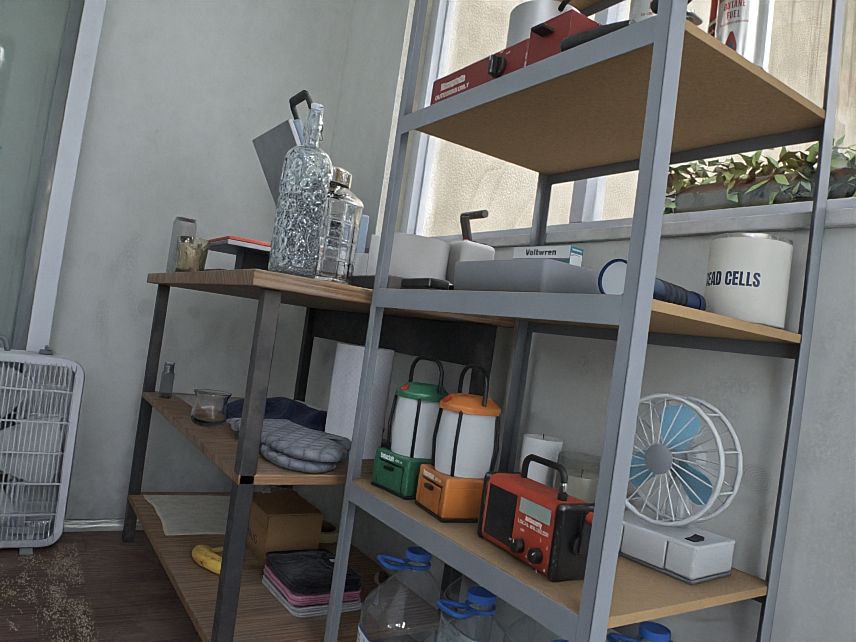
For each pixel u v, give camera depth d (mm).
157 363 1866
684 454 874
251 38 2181
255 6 2181
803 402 839
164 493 1905
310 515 1521
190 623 1425
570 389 1221
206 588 1299
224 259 2173
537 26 865
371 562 1588
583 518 735
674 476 892
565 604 675
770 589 821
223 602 1063
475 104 932
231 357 2202
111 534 1885
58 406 1924
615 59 765
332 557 1396
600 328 1148
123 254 2002
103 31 1934
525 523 788
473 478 945
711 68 750
